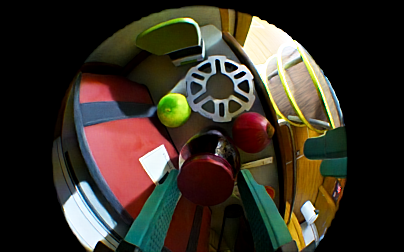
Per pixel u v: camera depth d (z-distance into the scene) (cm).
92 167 6.4
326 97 11.2
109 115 10.0
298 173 107.8
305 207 113.9
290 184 115.5
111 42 5.9
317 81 10.8
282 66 27.5
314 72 9.6
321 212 78.4
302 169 104.5
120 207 7.8
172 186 9.3
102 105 8.9
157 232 5.5
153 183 14.2
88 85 6.0
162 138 20.9
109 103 10.1
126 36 7.6
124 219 7.7
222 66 14.6
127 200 9.3
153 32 5.4
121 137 11.2
